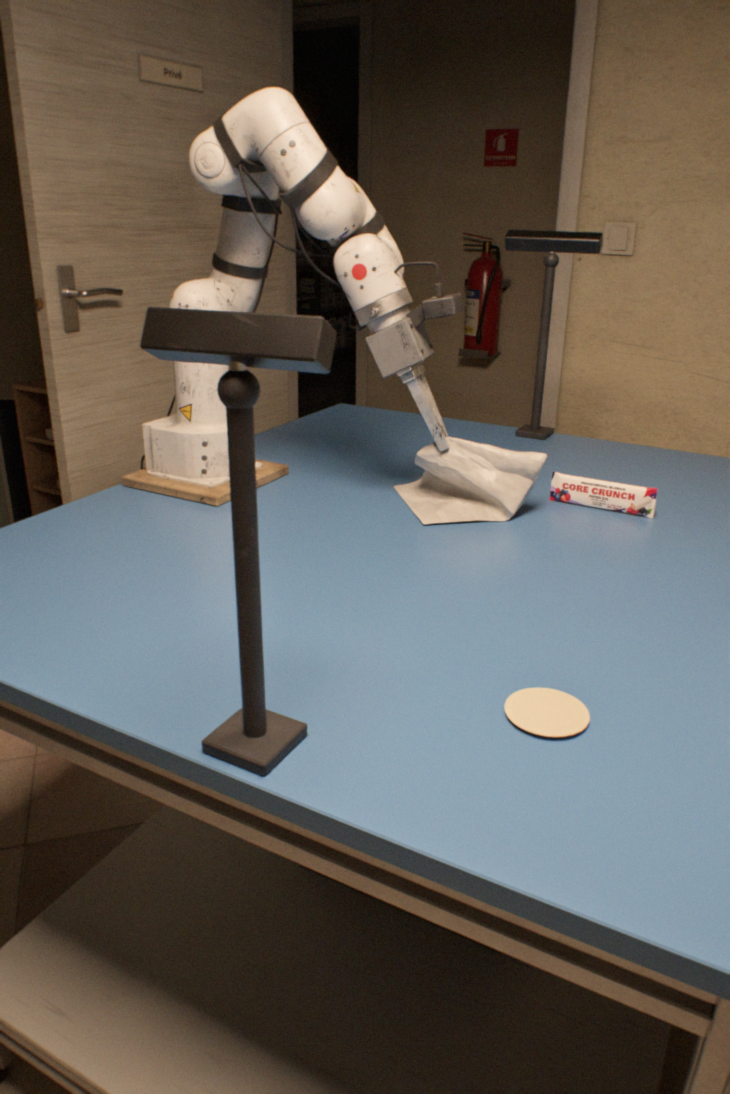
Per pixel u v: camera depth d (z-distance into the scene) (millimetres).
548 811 545
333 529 1034
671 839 521
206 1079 917
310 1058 944
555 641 768
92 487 2016
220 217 2184
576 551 980
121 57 1802
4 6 1567
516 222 3446
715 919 460
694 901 472
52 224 1753
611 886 483
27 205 1716
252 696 582
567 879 488
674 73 1823
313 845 581
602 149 1950
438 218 3600
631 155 1925
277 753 582
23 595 838
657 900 473
